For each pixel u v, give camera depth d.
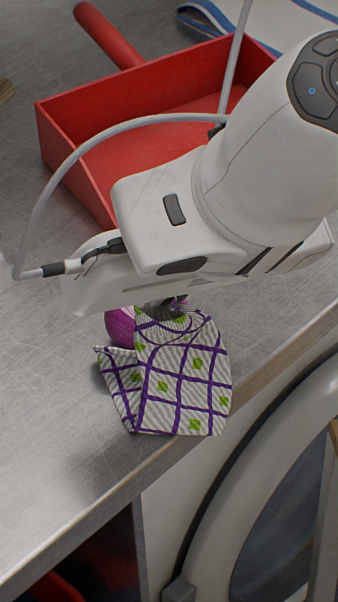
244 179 0.652
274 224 0.679
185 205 0.707
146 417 0.868
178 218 0.702
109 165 1.121
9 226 1.065
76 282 0.771
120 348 0.892
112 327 0.908
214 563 1.206
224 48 1.173
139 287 0.782
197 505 1.191
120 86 1.130
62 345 0.955
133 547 1.004
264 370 0.941
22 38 1.301
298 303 0.983
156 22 1.317
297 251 0.795
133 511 0.960
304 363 1.214
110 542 1.038
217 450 1.158
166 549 1.189
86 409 0.905
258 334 0.958
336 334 1.240
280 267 0.848
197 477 1.155
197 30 1.301
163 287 0.796
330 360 1.237
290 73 0.604
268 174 0.634
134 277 0.751
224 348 0.913
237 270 0.732
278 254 0.715
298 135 0.603
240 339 0.954
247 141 0.636
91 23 1.181
